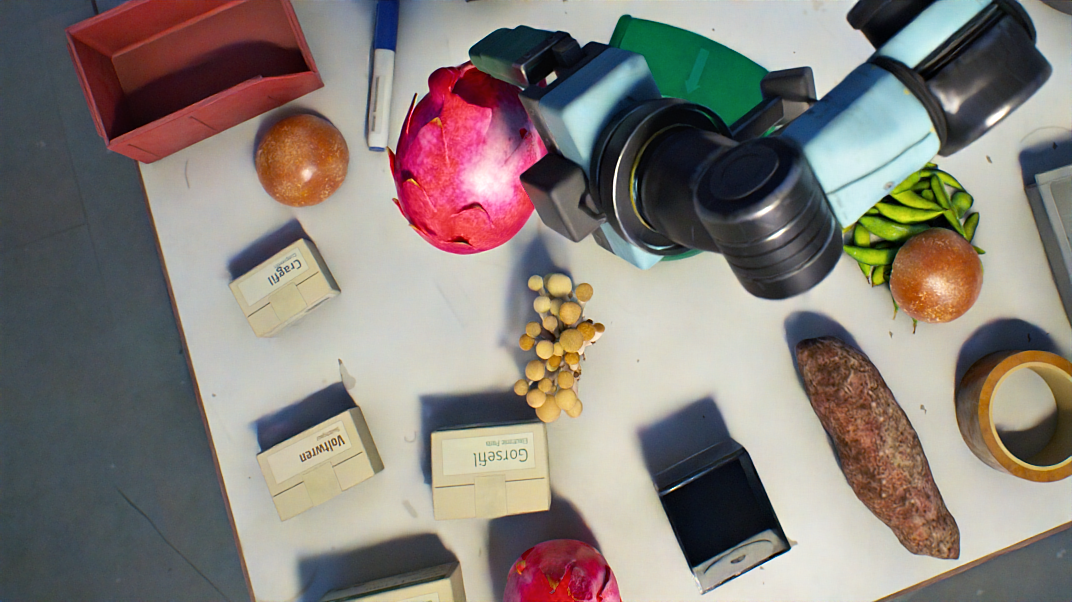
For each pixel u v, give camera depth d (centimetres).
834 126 37.3
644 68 45.1
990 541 80.8
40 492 151.5
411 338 82.4
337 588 78.7
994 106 37.0
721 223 36.5
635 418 81.8
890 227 82.6
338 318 82.5
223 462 80.3
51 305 156.3
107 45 83.5
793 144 37.5
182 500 151.9
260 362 81.7
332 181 82.8
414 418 81.3
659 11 87.8
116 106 81.7
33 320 155.8
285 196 82.1
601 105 44.3
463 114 53.2
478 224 54.5
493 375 82.1
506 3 87.5
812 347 78.7
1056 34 88.4
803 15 88.1
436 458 76.0
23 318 155.9
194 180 84.2
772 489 81.1
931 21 37.5
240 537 79.4
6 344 155.1
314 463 76.6
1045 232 84.0
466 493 75.6
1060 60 88.0
